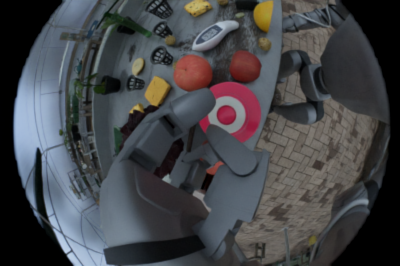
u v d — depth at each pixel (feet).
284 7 1.538
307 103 0.938
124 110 1.260
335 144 2.019
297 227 2.928
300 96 2.505
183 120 0.248
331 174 2.131
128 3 0.644
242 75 0.558
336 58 0.208
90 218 5.403
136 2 0.741
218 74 0.773
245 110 0.421
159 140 0.220
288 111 1.341
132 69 1.024
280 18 0.436
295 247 2.867
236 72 0.560
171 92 0.943
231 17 0.602
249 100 0.466
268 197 3.472
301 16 0.301
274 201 3.390
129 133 0.526
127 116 1.251
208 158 0.349
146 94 0.966
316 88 0.658
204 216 0.183
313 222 2.414
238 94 0.476
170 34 0.802
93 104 1.149
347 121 1.569
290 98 2.667
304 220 2.741
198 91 0.247
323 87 0.553
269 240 3.774
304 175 2.771
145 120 0.253
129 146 0.187
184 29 0.770
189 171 0.318
